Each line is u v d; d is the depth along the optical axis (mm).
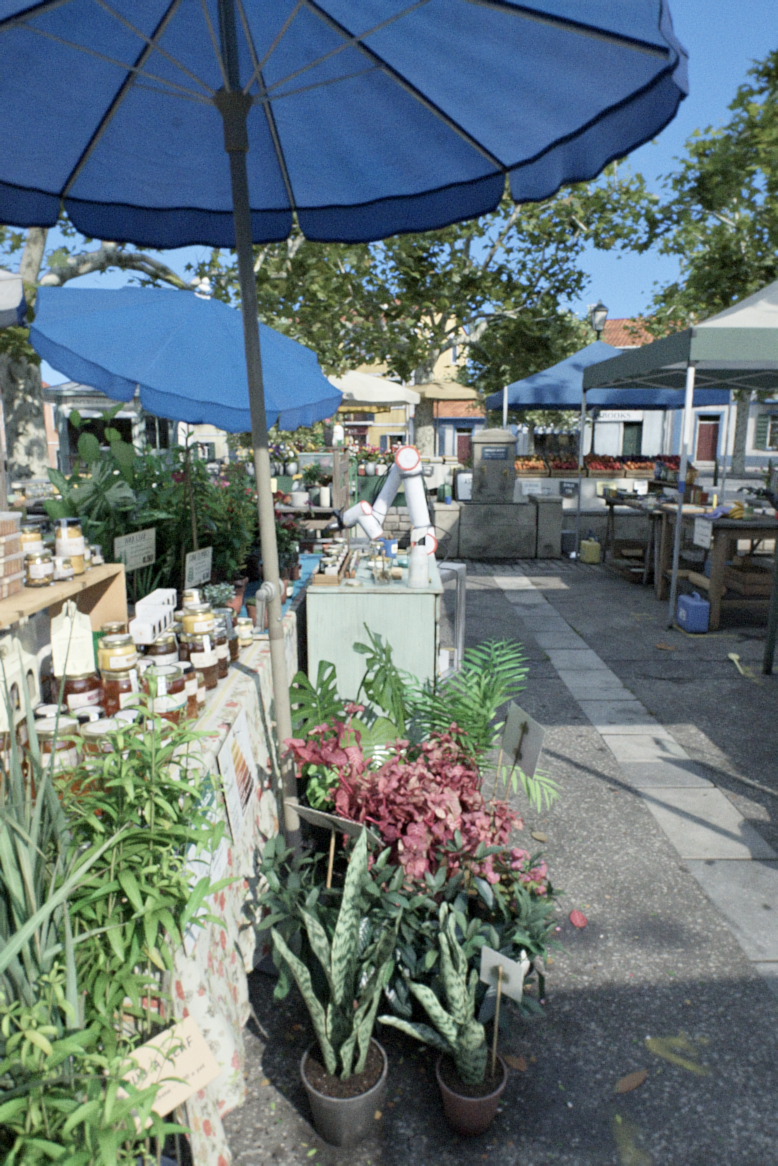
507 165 2252
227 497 2742
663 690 4117
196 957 1280
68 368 3443
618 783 3005
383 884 1651
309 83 1960
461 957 1474
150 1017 1158
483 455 8874
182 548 2508
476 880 1709
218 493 2874
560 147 1975
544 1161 1415
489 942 1567
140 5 1667
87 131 2045
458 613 3970
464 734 2389
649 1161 1412
